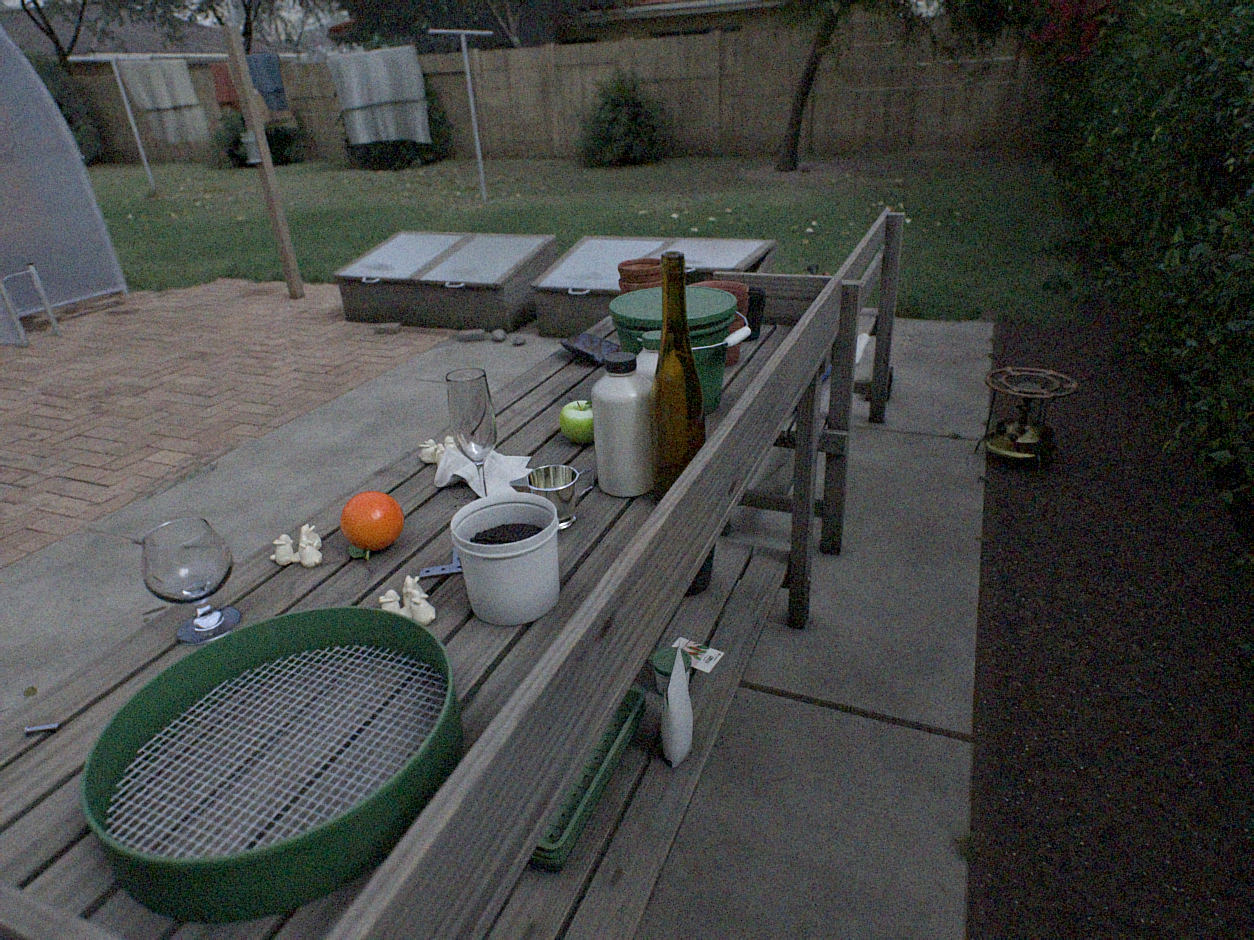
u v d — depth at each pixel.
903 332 4.393
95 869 0.649
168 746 0.765
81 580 2.568
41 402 4.110
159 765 0.746
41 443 3.618
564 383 1.602
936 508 2.678
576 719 0.706
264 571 1.032
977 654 2.030
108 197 12.248
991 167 10.156
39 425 3.822
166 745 0.739
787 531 2.597
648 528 0.844
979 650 2.043
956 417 3.336
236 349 4.786
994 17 9.877
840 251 6.219
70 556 2.708
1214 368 2.311
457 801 0.539
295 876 0.594
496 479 1.185
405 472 1.273
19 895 0.499
